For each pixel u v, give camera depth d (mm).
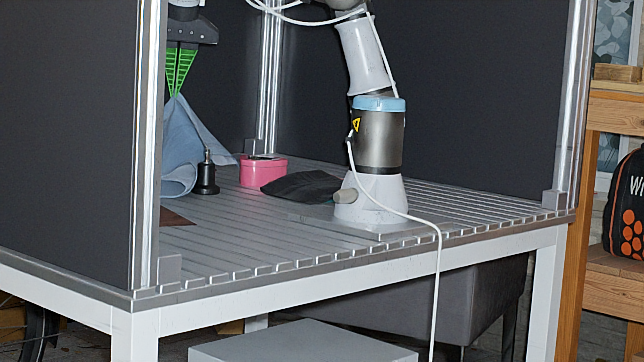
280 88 2617
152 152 1244
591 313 3417
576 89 2018
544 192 2037
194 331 3728
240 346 2104
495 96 2191
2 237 1434
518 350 3617
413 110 2340
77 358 3357
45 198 1353
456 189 2231
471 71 2227
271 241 1582
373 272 1622
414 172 2351
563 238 2077
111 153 1249
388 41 2374
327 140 2523
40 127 1349
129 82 1215
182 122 2047
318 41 2519
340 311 2907
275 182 2015
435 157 2308
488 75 2199
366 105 1697
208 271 1371
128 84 1216
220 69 2511
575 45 2022
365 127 1702
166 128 1965
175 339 3621
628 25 3375
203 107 2488
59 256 1341
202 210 1800
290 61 2587
